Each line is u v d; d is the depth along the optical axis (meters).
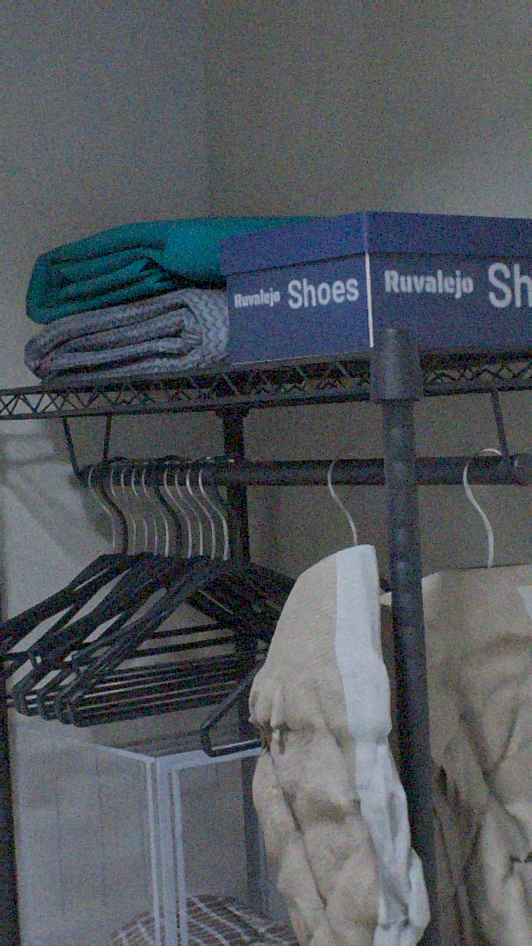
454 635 1.404
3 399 2.041
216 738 1.779
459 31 1.817
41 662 1.793
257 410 2.158
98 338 1.798
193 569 1.788
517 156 1.758
